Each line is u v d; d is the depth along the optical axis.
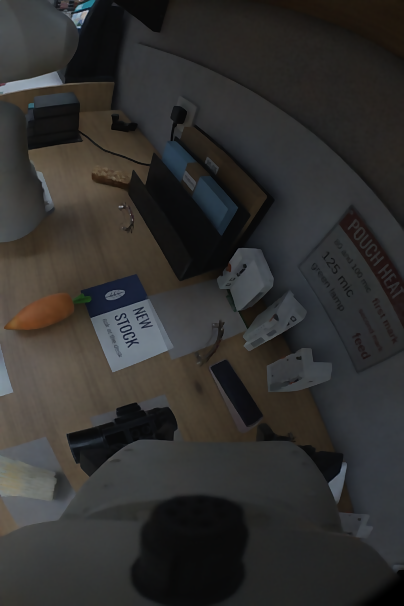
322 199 0.294
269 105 0.309
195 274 0.454
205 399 0.347
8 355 0.317
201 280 0.459
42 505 0.214
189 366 0.371
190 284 0.450
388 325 0.230
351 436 0.288
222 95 0.387
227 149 0.436
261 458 0.084
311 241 0.334
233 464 0.079
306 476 0.059
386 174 0.196
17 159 0.316
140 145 0.677
